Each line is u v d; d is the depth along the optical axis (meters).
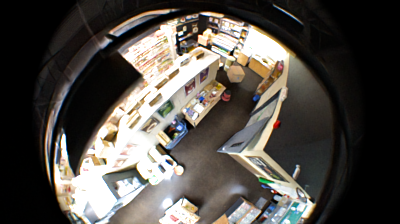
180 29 3.755
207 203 2.723
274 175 1.603
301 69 1.173
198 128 3.785
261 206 2.472
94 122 0.197
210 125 3.834
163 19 0.280
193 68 2.457
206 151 3.481
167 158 3.218
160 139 2.624
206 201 2.758
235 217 2.029
